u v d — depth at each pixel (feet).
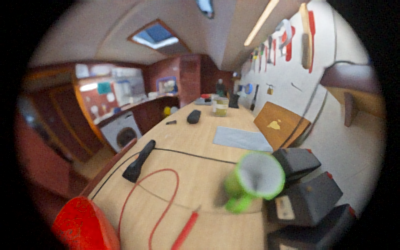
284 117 0.582
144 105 3.849
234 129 1.077
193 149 0.760
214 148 0.771
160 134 0.975
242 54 1.342
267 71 0.822
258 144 0.766
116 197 0.184
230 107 2.159
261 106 1.289
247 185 0.357
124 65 2.264
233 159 0.631
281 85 0.598
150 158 0.612
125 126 2.810
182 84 3.948
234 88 4.253
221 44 1.165
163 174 0.487
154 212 0.203
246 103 2.324
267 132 0.839
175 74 4.533
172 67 4.195
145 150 0.588
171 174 0.498
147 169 0.499
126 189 0.278
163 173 0.495
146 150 0.596
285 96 0.574
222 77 4.115
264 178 0.301
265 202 0.218
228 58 1.887
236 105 2.120
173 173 0.508
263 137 0.867
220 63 2.706
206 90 4.914
